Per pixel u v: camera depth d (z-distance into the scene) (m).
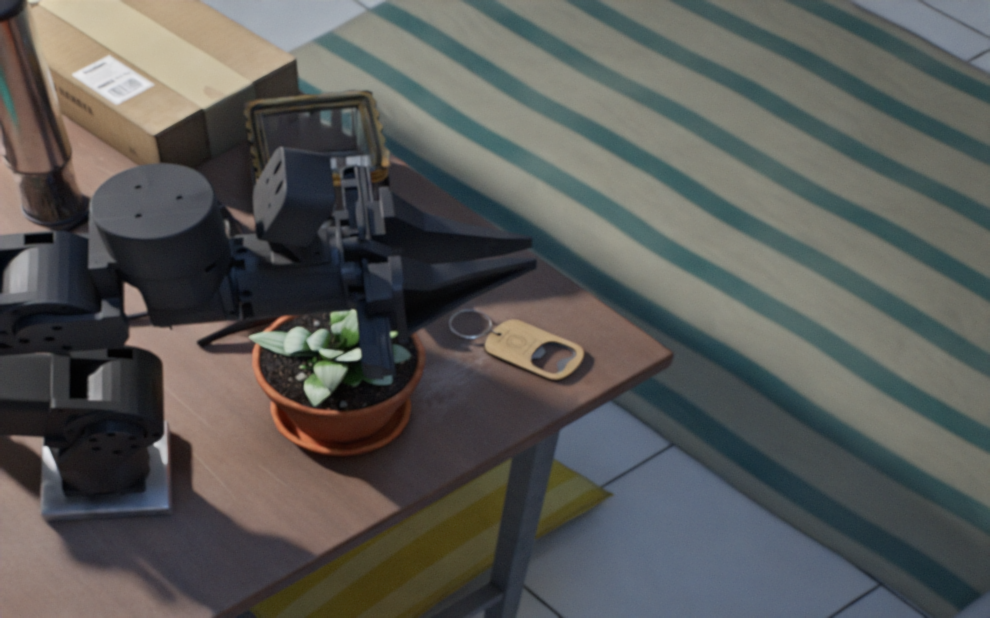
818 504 1.883
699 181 2.194
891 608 1.807
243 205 1.267
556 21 2.396
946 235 2.116
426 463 1.116
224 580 1.070
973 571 1.821
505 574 1.608
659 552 1.864
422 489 1.104
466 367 1.163
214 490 1.112
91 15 1.307
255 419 1.146
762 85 2.296
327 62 2.364
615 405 1.988
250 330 1.193
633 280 2.098
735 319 2.052
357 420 1.052
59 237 0.889
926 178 2.177
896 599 1.813
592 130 2.260
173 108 1.240
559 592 1.840
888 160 2.199
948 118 2.238
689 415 1.965
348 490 1.107
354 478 1.112
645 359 1.159
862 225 2.134
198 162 1.289
